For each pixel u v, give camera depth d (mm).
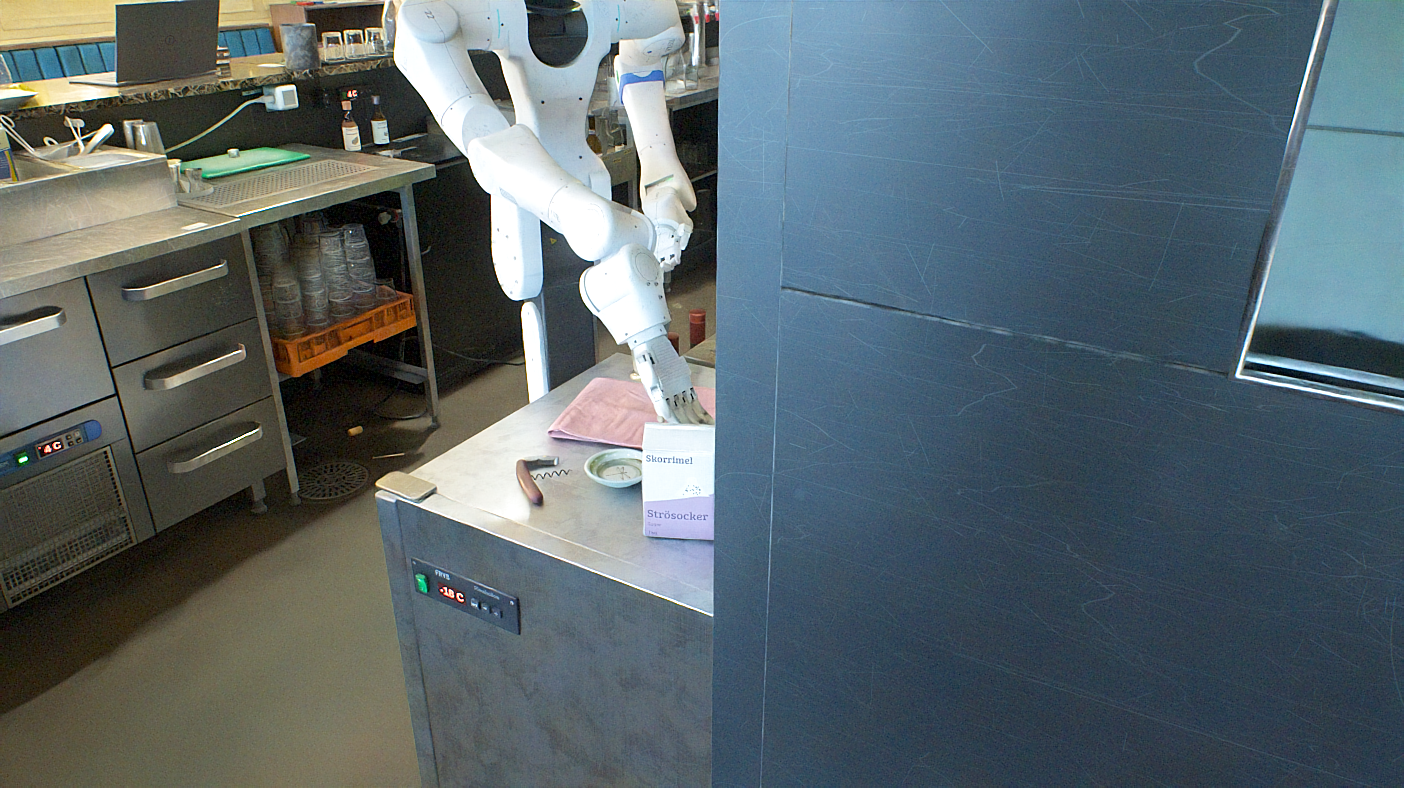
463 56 1586
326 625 2530
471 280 3751
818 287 757
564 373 2003
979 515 758
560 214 1388
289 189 2901
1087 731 780
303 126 3543
